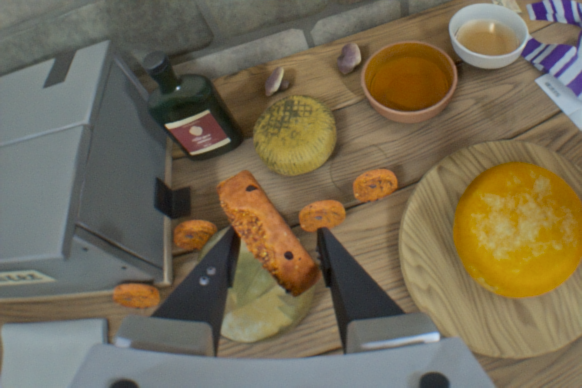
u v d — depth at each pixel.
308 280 0.112
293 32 0.680
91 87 0.387
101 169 0.342
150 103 0.444
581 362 0.233
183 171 0.516
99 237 0.290
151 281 0.348
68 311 0.328
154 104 0.440
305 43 0.706
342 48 0.648
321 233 0.133
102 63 0.423
